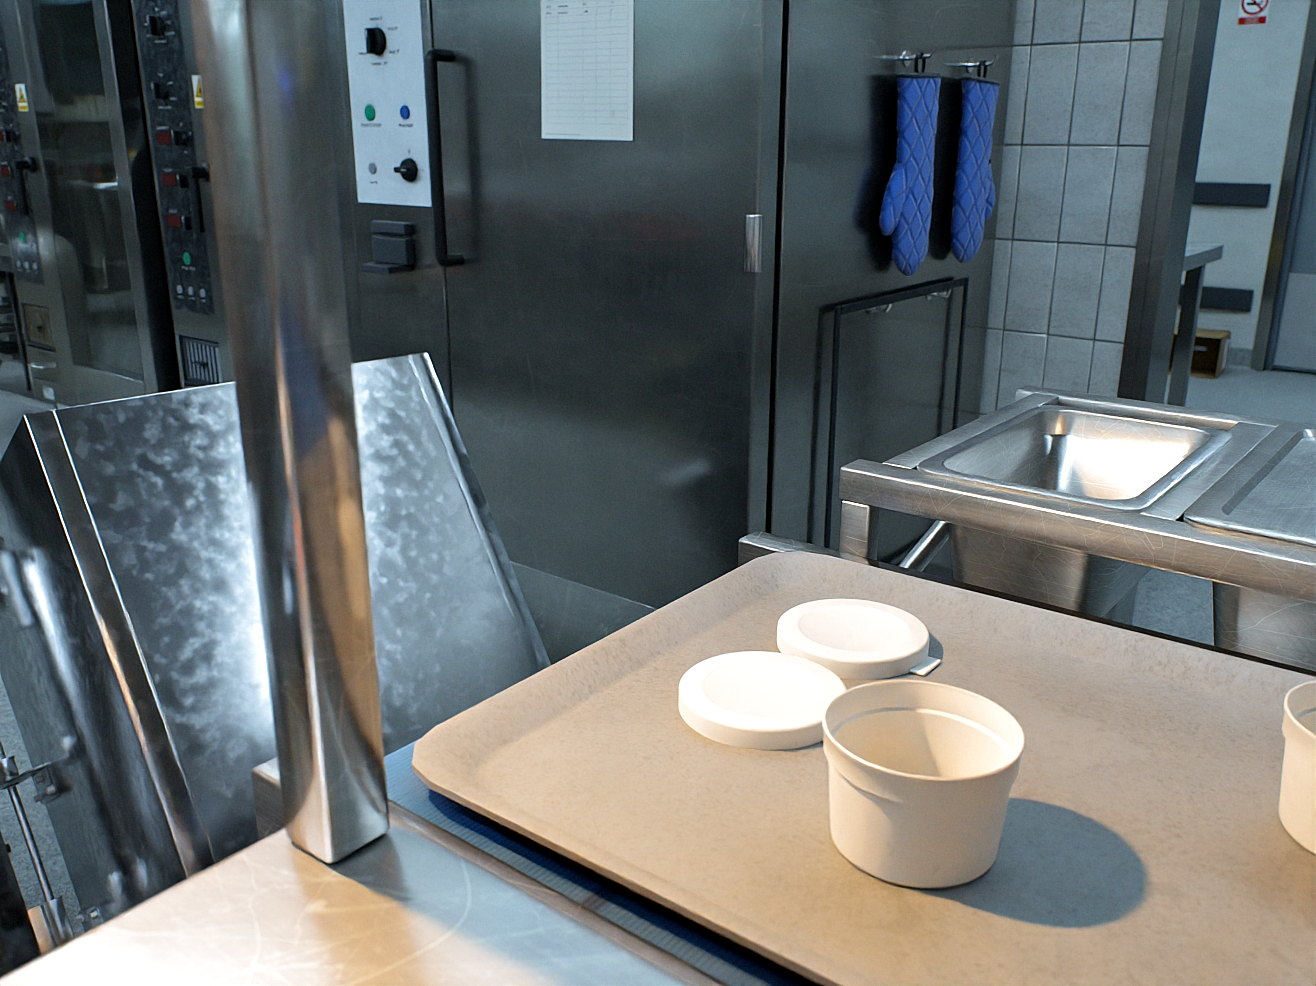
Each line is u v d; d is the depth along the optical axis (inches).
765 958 17.12
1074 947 17.20
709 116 71.23
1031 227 99.37
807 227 75.30
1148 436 37.41
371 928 15.41
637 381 80.21
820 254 77.28
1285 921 17.78
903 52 80.91
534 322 85.20
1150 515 28.57
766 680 24.71
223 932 15.32
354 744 16.54
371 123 91.32
